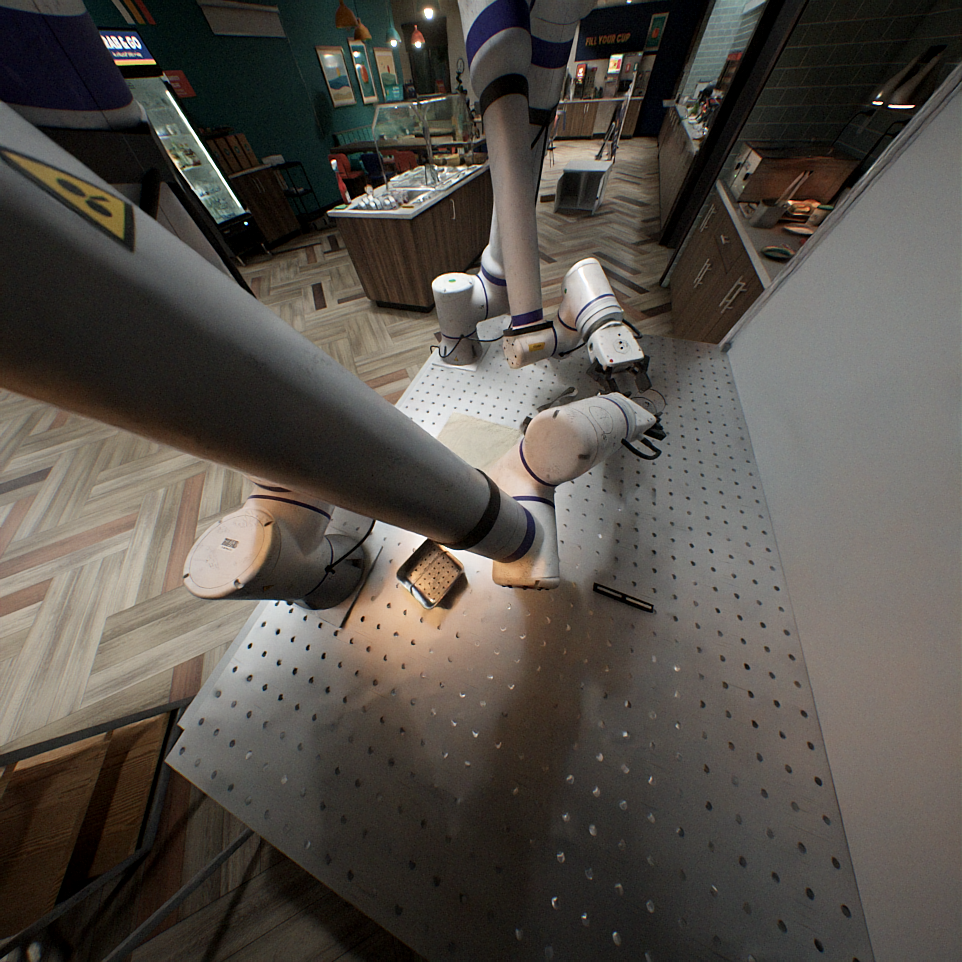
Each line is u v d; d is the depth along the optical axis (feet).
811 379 2.125
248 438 0.335
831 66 5.164
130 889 2.782
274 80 13.087
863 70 5.083
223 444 0.330
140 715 2.106
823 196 5.241
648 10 22.219
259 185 12.549
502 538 0.824
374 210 6.901
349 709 1.656
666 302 8.799
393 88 6.714
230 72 11.600
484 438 2.791
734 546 2.066
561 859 1.301
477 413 3.033
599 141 27.907
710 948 1.130
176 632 4.164
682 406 2.896
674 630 1.791
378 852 1.333
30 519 5.496
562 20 1.271
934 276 1.515
